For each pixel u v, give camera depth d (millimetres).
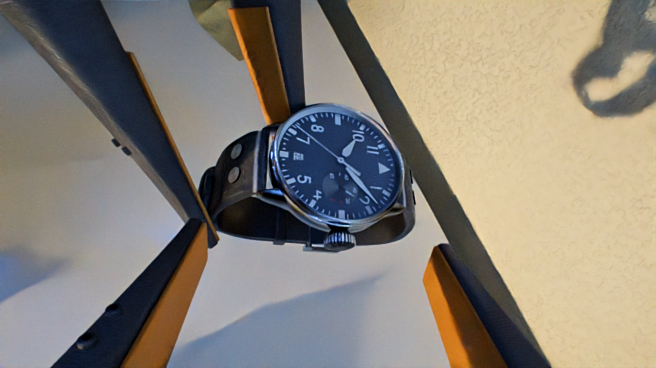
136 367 54
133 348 54
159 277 68
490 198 430
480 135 432
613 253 314
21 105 367
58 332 272
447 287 84
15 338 263
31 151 344
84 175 346
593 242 329
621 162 300
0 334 261
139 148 88
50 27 68
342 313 342
